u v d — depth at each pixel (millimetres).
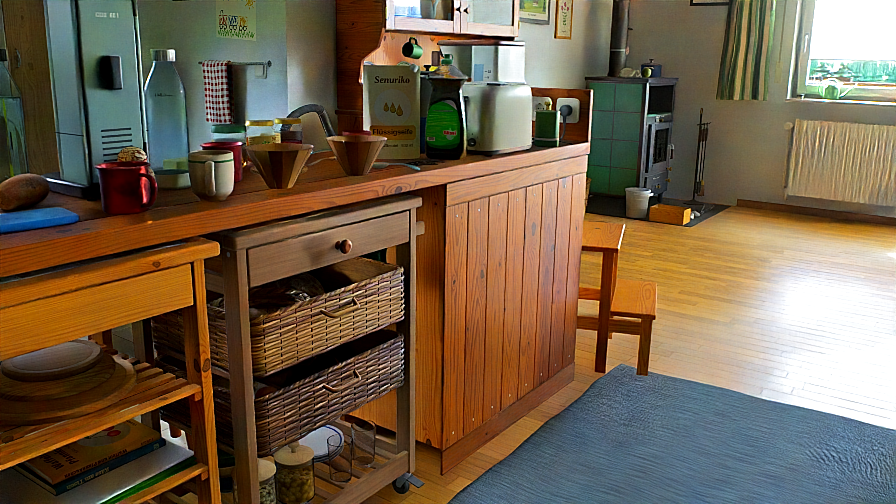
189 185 1504
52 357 1324
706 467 2089
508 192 2100
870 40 5312
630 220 5386
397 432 1910
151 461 1365
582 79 5869
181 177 1480
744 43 5480
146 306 1213
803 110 5570
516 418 2351
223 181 1353
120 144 1371
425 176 1767
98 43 1306
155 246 1260
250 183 1565
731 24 5603
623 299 2780
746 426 2328
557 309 2473
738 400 2500
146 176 1234
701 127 5823
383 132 1948
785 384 2652
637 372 2699
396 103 1940
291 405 1529
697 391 2568
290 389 1522
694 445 2210
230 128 1728
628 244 4676
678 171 6229
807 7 5501
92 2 1285
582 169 2457
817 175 5476
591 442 2223
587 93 2423
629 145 5526
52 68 1333
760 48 5510
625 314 2641
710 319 3324
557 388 2567
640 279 3926
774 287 3814
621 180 5616
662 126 5672
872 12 5269
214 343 1482
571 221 2455
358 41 3534
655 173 5782
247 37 3544
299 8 3428
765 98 5479
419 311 1978
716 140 5996
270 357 1472
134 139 1392
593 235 2778
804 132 5478
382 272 1815
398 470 1876
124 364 1380
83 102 1305
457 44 2318
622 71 5515
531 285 2296
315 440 1949
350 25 3544
